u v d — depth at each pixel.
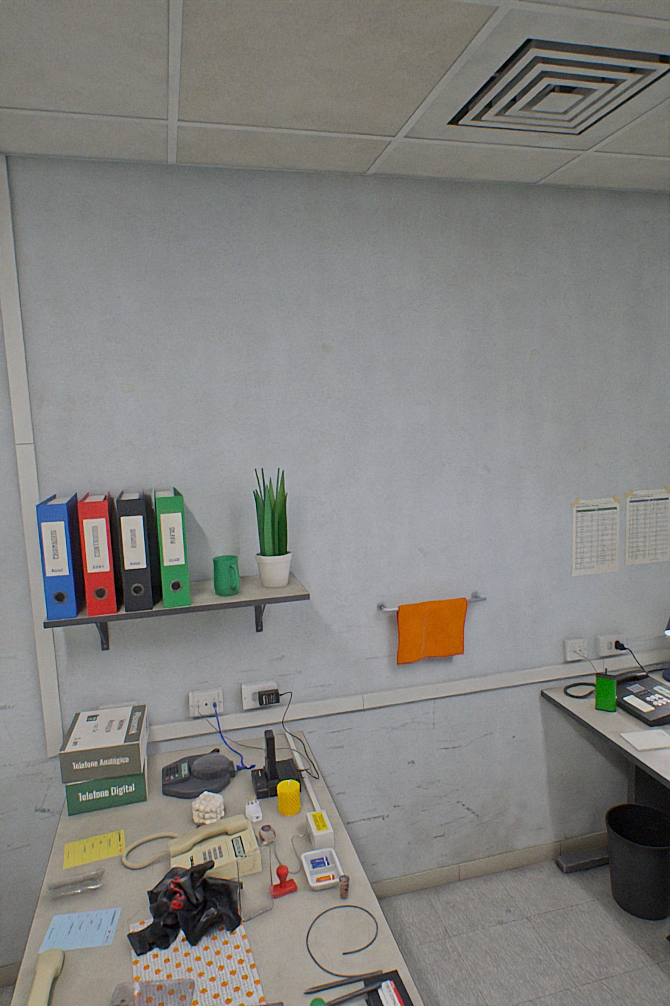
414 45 1.392
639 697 2.334
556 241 2.333
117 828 1.754
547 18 1.314
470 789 2.515
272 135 1.808
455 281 2.254
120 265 1.976
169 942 1.354
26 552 2.005
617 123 1.816
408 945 2.243
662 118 1.795
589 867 2.589
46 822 2.118
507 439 2.377
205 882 1.443
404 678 2.386
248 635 2.216
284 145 1.877
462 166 2.090
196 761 1.994
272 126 1.752
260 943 1.351
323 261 2.130
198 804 1.759
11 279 1.888
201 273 2.038
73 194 1.920
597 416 2.461
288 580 2.105
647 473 2.549
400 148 1.929
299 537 2.221
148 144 1.835
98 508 1.764
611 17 1.314
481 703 2.481
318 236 2.116
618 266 2.408
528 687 2.527
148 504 2.080
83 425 2.003
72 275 1.945
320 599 2.266
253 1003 1.209
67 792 1.809
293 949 1.333
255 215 2.059
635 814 2.494
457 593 2.400
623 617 2.601
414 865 2.491
